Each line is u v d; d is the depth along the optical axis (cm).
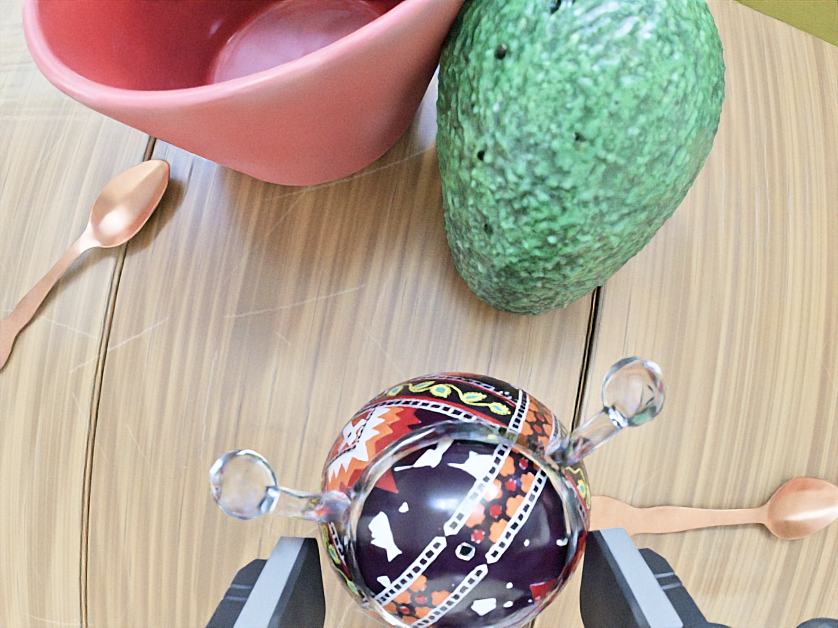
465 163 12.4
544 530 9.3
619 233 12.1
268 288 18.2
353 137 13.8
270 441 17.8
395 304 18.1
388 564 9.2
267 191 18.5
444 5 9.6
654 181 11.1
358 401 17.8
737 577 17.0
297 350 18.0
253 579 9.6
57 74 9.0
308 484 17.6
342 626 17.2
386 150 18.0
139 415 17.9
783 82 18.7
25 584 17.3
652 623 7.2
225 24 17.7
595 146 10.5
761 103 18.6
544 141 10.8
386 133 15.6
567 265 13.0
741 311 17.9
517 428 10.2
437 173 18.4
